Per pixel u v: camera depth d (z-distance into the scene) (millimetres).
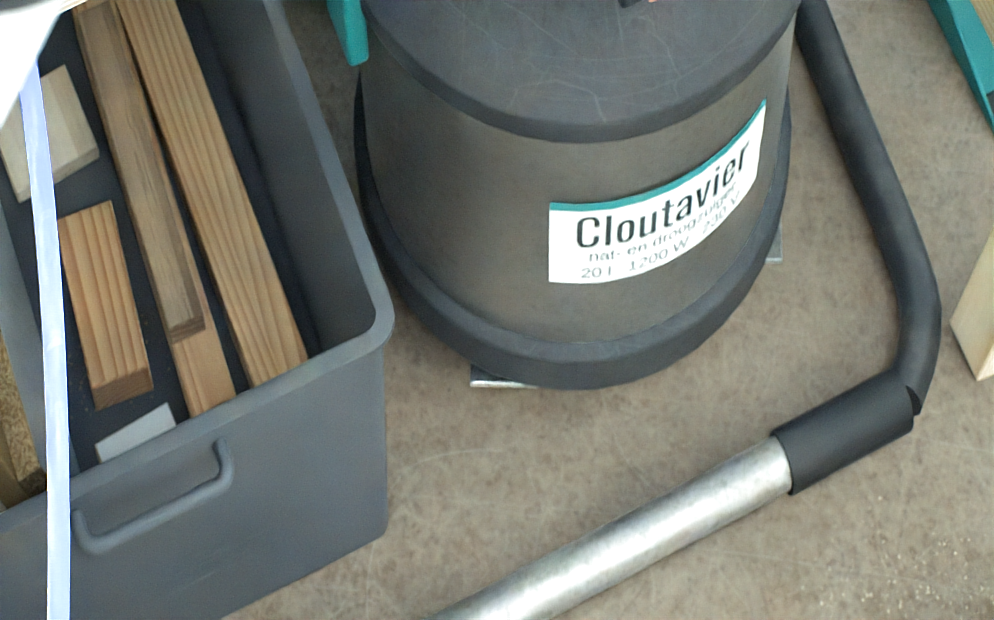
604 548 1714
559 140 1513
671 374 1810
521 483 1776
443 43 1505
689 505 1727
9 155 1874
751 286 1764
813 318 1827
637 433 1791
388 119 1642
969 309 1784
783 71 1643
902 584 1740
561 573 1707
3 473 1631
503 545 1756
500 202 1598
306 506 1670
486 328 1714
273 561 1705
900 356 1778
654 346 1712
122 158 1824
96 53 1862
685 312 1716
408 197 1680
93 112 1903
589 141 1513
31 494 1663
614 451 1785
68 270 1814
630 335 1708
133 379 1785
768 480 1738
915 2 1942
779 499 1768
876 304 1832
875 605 1733
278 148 1759
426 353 1820
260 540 1674
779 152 1767
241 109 1886
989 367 1785
